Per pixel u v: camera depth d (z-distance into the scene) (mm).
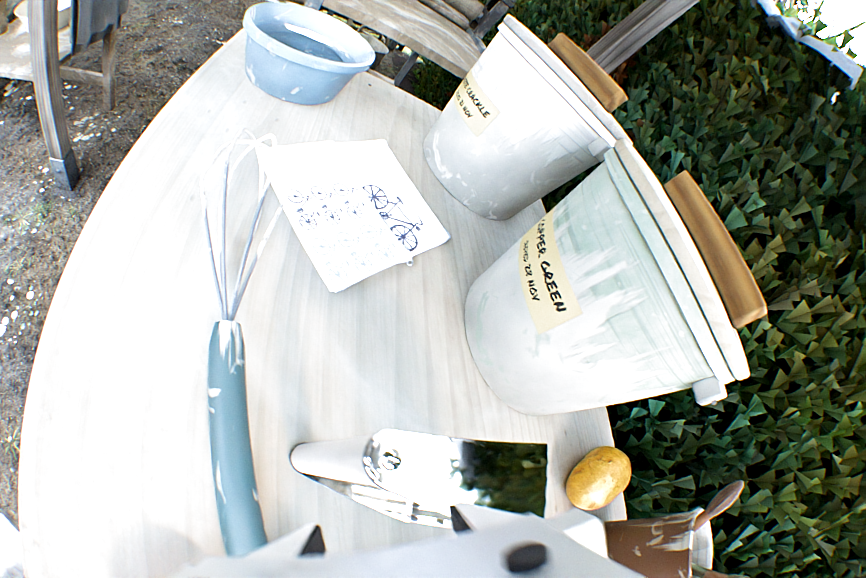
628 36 537
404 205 391
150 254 191
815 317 368
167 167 223
